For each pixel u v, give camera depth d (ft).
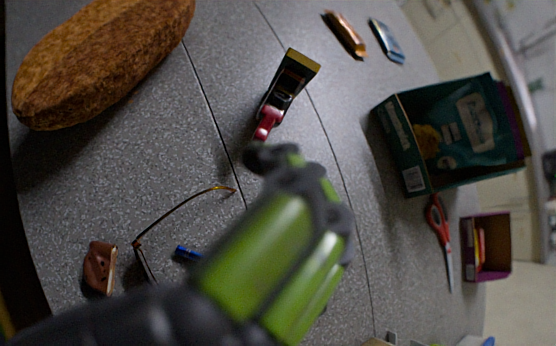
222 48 0.624
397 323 1.009
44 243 0.626
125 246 0.697
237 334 0.168
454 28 1.696
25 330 0.179
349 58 0.732
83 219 0.649
